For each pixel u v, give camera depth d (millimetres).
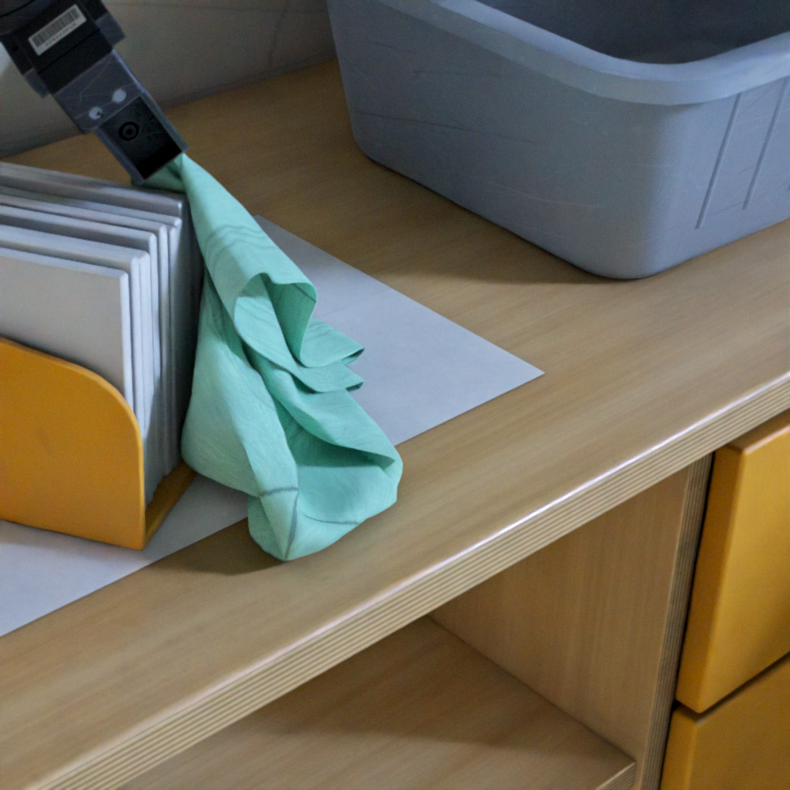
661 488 884
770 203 972
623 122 864
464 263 945
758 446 864
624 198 893
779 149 944
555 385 846
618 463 794
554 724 989
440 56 943
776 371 866
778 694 1002
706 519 890
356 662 1025
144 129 710
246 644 679
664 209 903
